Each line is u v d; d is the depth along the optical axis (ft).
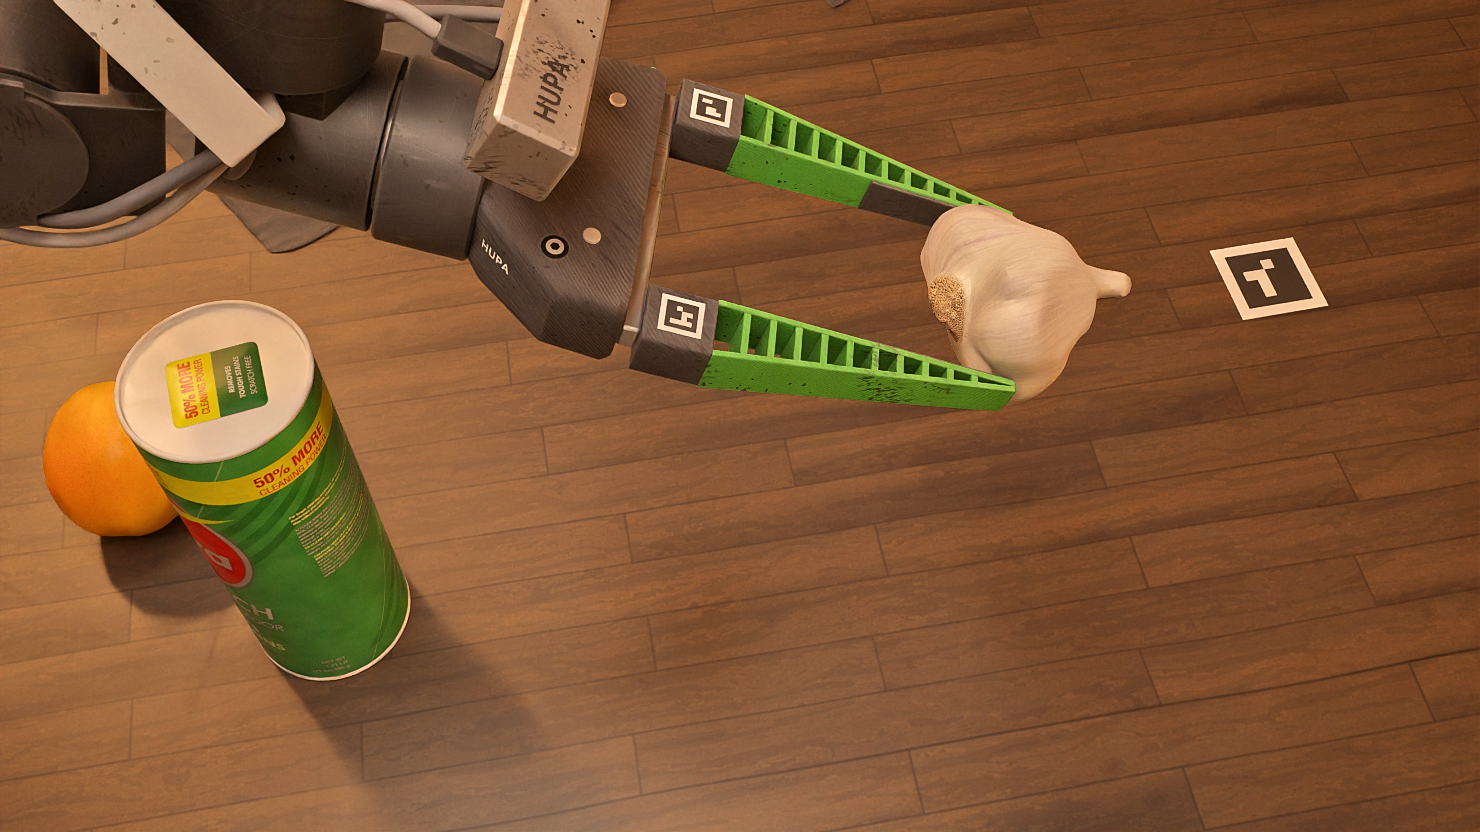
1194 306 2.439
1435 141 2.640
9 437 2.306
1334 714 2.050
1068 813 1.975
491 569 2.177
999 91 2.711
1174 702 2.060
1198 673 2.084
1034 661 2.094
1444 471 2.264
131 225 1.463
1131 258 2.495
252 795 1.992
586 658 2.099
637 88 1.602
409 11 1.320
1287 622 2.126
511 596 2.153
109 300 2.453
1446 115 2.674
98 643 2.114
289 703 2.063
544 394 2.347
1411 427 2.308
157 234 2.531
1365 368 2.370
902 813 1.975
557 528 2.214
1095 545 2.196
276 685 2.078
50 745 2.031
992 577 2.167
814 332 1.534
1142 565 2.177
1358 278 2.470
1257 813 1.974
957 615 2.134
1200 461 2.275
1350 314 2.429
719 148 1.655
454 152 1.453
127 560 2.187
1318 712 2.051
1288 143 2.638
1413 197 2.567
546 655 2.102
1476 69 2.738
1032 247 1.574
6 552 2.195
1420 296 2.449
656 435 2.304
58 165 1.392
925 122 2.669
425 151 1.449
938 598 2.149
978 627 2.123
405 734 2.038
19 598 2.154
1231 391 2.346
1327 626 2.123
